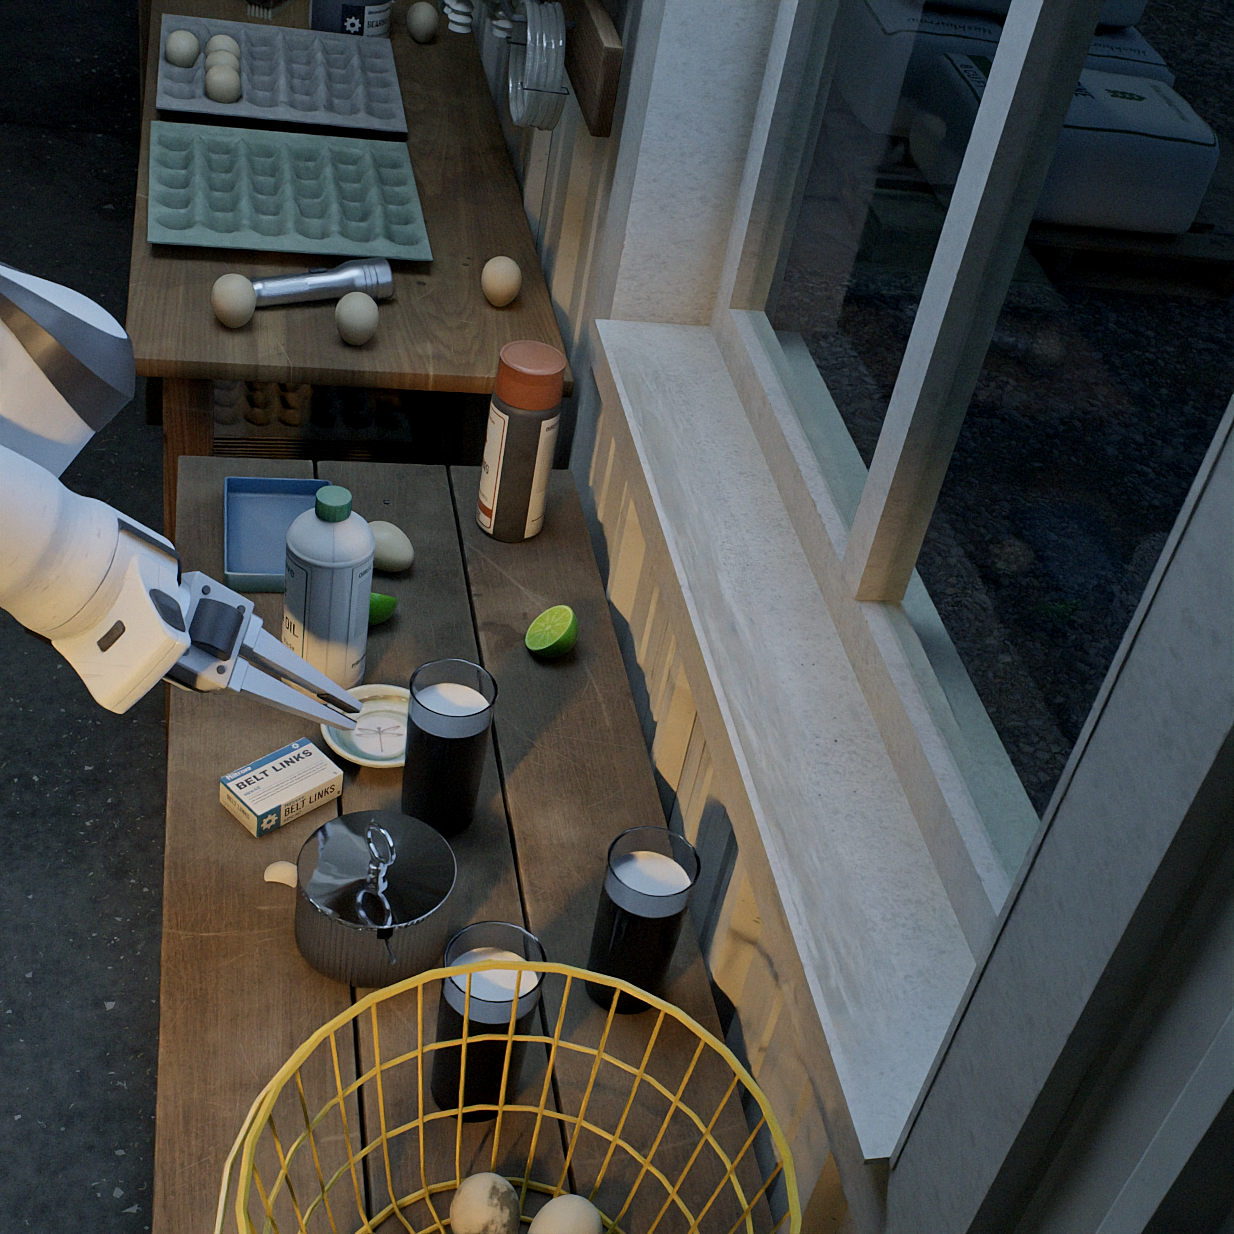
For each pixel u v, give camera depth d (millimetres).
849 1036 987
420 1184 1082
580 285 1824
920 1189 891
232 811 1289
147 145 1968
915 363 1145
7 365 991
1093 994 722
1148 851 679
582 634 1545
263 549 1542
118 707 993
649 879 1177
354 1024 1195
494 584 1576
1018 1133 785
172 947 1185
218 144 1968
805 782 1149
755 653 1248
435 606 1534
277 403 2509
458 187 2049
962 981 1038
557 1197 1049
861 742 1194
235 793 1275
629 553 1569
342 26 2287
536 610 1559
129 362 1039
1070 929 739
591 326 1676
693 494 1394
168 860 1244
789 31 1407
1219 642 632
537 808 1362
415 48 2360
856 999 1010
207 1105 1095
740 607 1287
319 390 2616
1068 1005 740
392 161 2031
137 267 1752
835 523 1322
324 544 1308
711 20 1428
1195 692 647
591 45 1600
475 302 1839
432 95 2246
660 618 1504
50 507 964
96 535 990
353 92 2152
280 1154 935
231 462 1640
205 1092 1102
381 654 1468
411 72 2291
